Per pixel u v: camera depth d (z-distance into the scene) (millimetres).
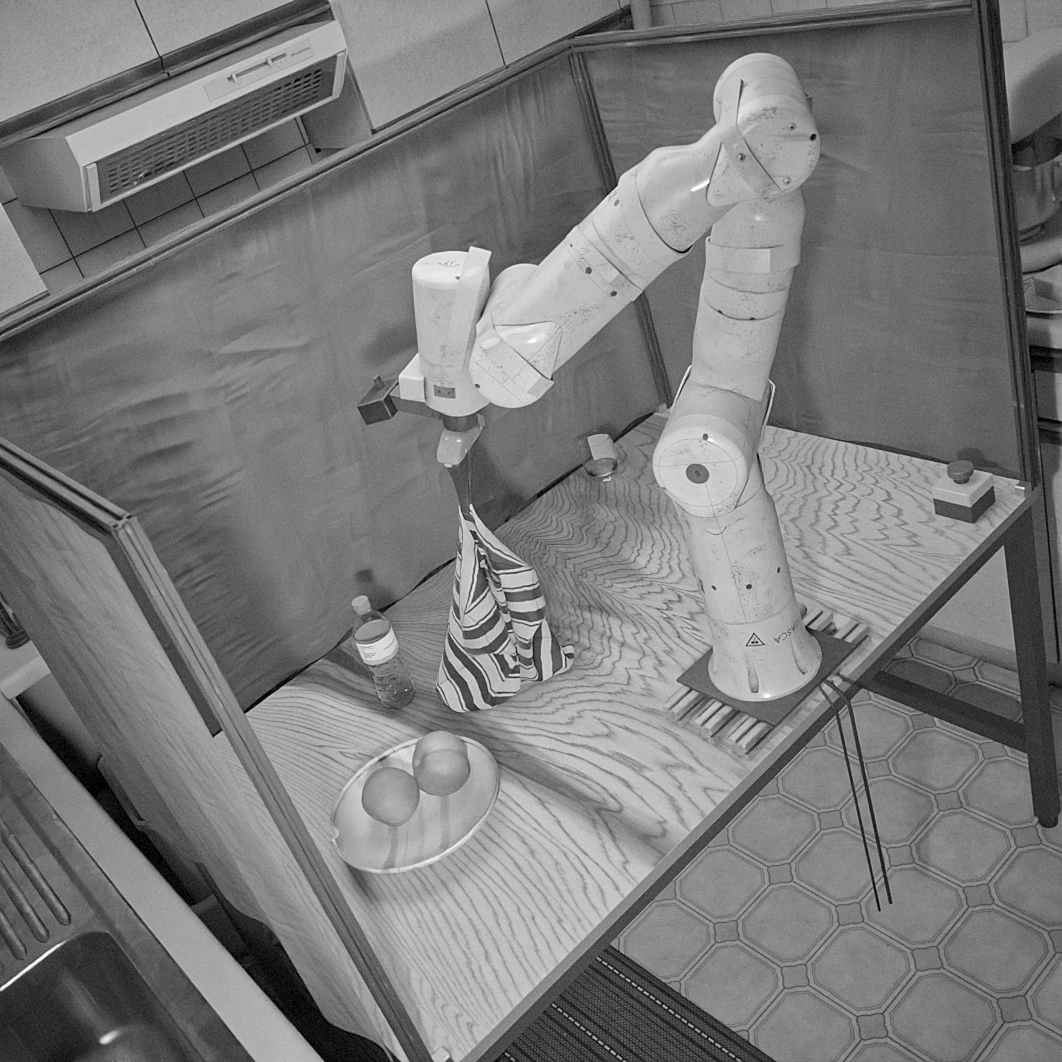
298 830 1122
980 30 1547
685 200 1264
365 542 2113
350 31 2543
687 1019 2150
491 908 1504
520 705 1823
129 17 2252
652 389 2484
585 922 1442
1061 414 2094
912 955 2128
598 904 1459
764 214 1329
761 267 1354
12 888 1581
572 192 2247
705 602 1605
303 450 2003
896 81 1711
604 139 2218
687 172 1255
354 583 2134
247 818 1168
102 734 1741
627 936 2346
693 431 1423
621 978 2264
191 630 1002
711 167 1246
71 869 1573
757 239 1346
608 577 2041
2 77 2137
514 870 1546
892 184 1811
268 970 2118
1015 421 1840
